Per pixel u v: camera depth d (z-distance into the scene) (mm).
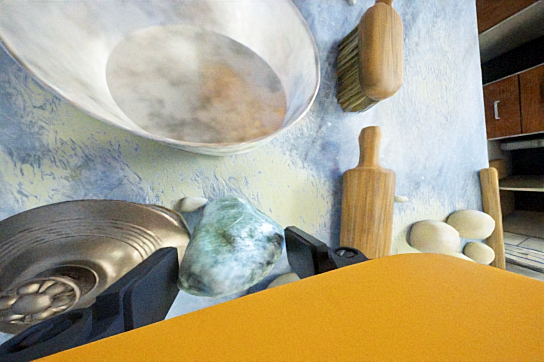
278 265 221
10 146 134
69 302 80
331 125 239
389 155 282
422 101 305
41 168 141
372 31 180
